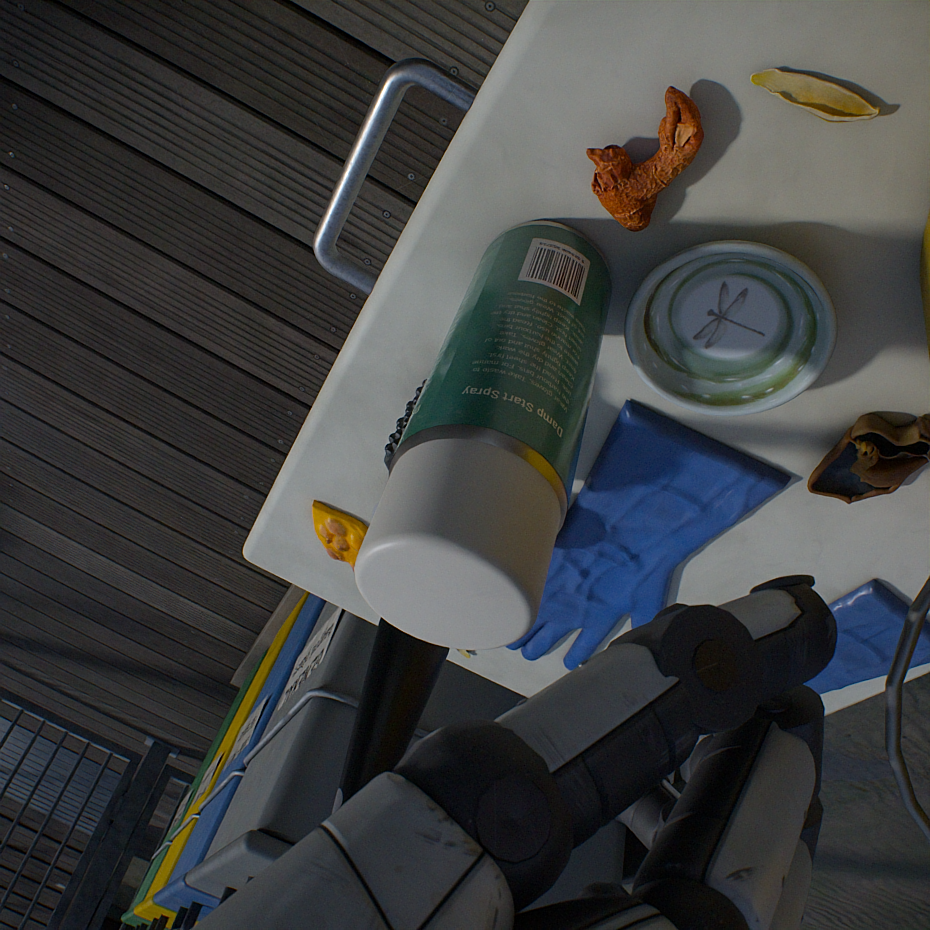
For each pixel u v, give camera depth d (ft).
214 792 3.556
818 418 1.270
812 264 1.073
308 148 3.010
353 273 1.321
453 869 0.331
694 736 0.430
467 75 2.657
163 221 3.439
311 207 3.214
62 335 4.194
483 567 0.724
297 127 2.951
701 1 0.858
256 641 6.205
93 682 8.436
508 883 0.350
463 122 1.067
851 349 1.157
